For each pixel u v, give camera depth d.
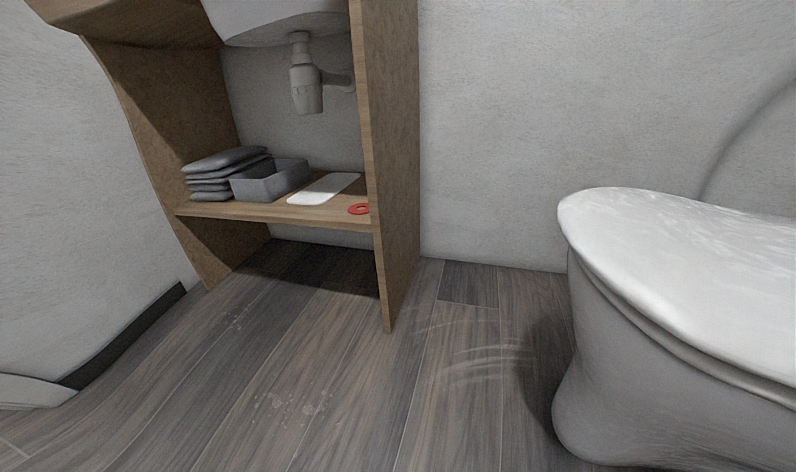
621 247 0.194
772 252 0.170
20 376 0.397
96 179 0.487
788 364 0.095
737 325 0.111
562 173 0.676
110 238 0.548
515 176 0.721
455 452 0.431
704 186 0.535
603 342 0.221
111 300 0.559
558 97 0.568
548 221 0.770
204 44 0.585
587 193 0.302
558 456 0.397
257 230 1.054
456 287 0.827
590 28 0.443
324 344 0.656
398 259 0.656
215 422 0.465
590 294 0.232
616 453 0.308
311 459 0.422
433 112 0.679
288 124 0.804
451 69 0.602
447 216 0.858
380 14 0.339
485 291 0.805
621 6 0.393
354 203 0.609
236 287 0.857
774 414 0.113
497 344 0.636
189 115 0.661
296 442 0.448
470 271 0.895
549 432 0.441
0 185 0.365
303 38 0.438
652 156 0.560
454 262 0.943
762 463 0.158
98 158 0.482
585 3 0.414
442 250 0.944
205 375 0.563
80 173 0.450
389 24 0.381
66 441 0.385
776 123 0.394
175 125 0.624
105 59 0.408
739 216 0.250
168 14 0.348
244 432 0.455
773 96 0.403
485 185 0.762
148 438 0.402
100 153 0.485
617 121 0.549
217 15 0.333
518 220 0.797
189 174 0.711
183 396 0.506
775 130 0.393
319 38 0.622
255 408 0.503
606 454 0.325
